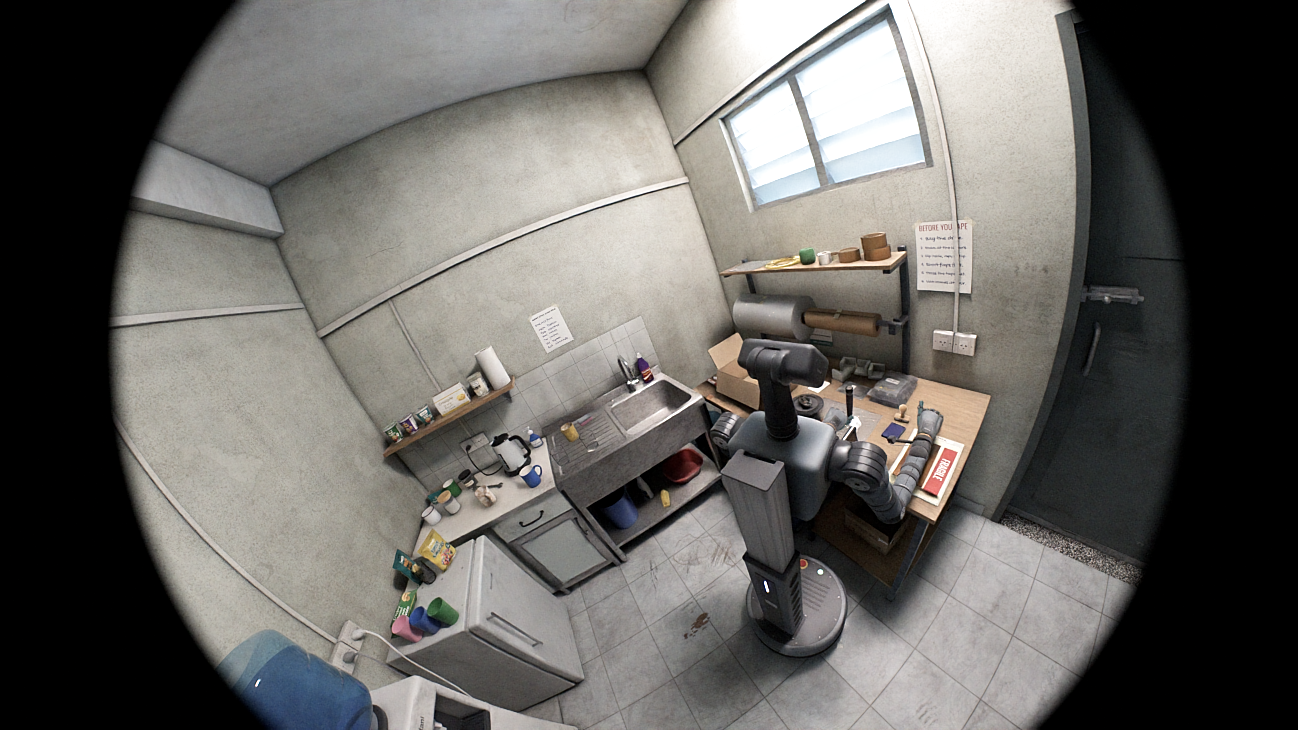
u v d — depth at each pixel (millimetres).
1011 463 745
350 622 541
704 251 2056
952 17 380
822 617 810
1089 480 492
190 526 256
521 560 1293
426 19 628
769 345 563
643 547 1659
